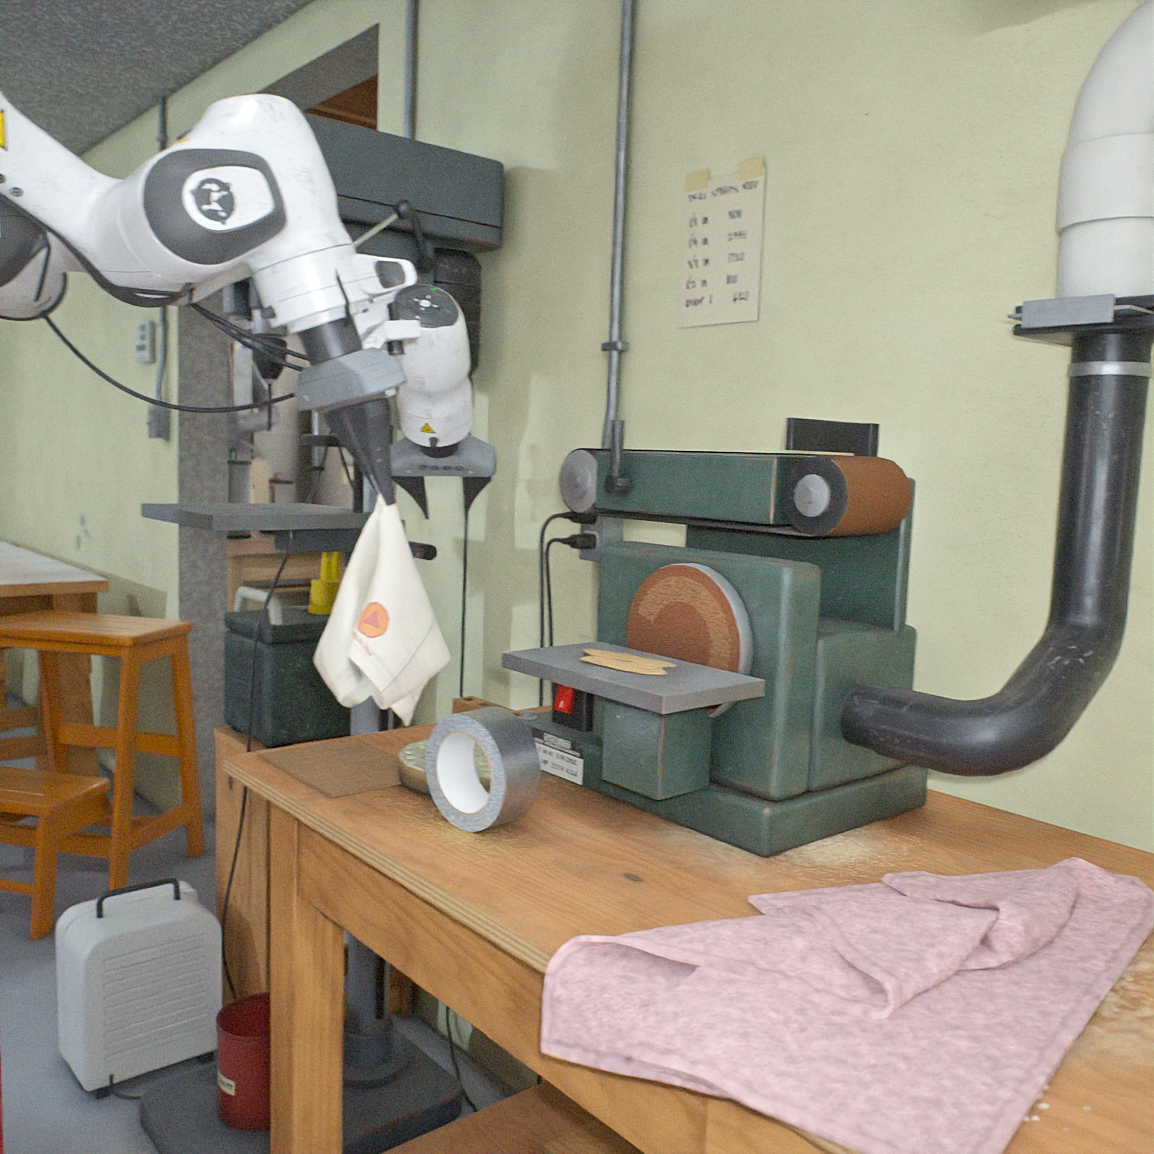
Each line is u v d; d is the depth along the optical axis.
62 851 2.708
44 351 4.185
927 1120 0.582
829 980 0.721
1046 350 1.140
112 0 2.389
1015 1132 0.581
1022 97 1.147
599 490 1.219
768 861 0.968
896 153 1.268
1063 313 0.929
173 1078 1.867
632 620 1.073
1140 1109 0.605
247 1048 1.712
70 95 3.064
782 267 1.405
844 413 1.341
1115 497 0.975
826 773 1.013
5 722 3.494
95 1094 1.874
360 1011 1.878
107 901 1.994
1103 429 0.972
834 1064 0.634
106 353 3.589
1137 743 1.086
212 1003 1.994
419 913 1.002
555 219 1.756
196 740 3.249
